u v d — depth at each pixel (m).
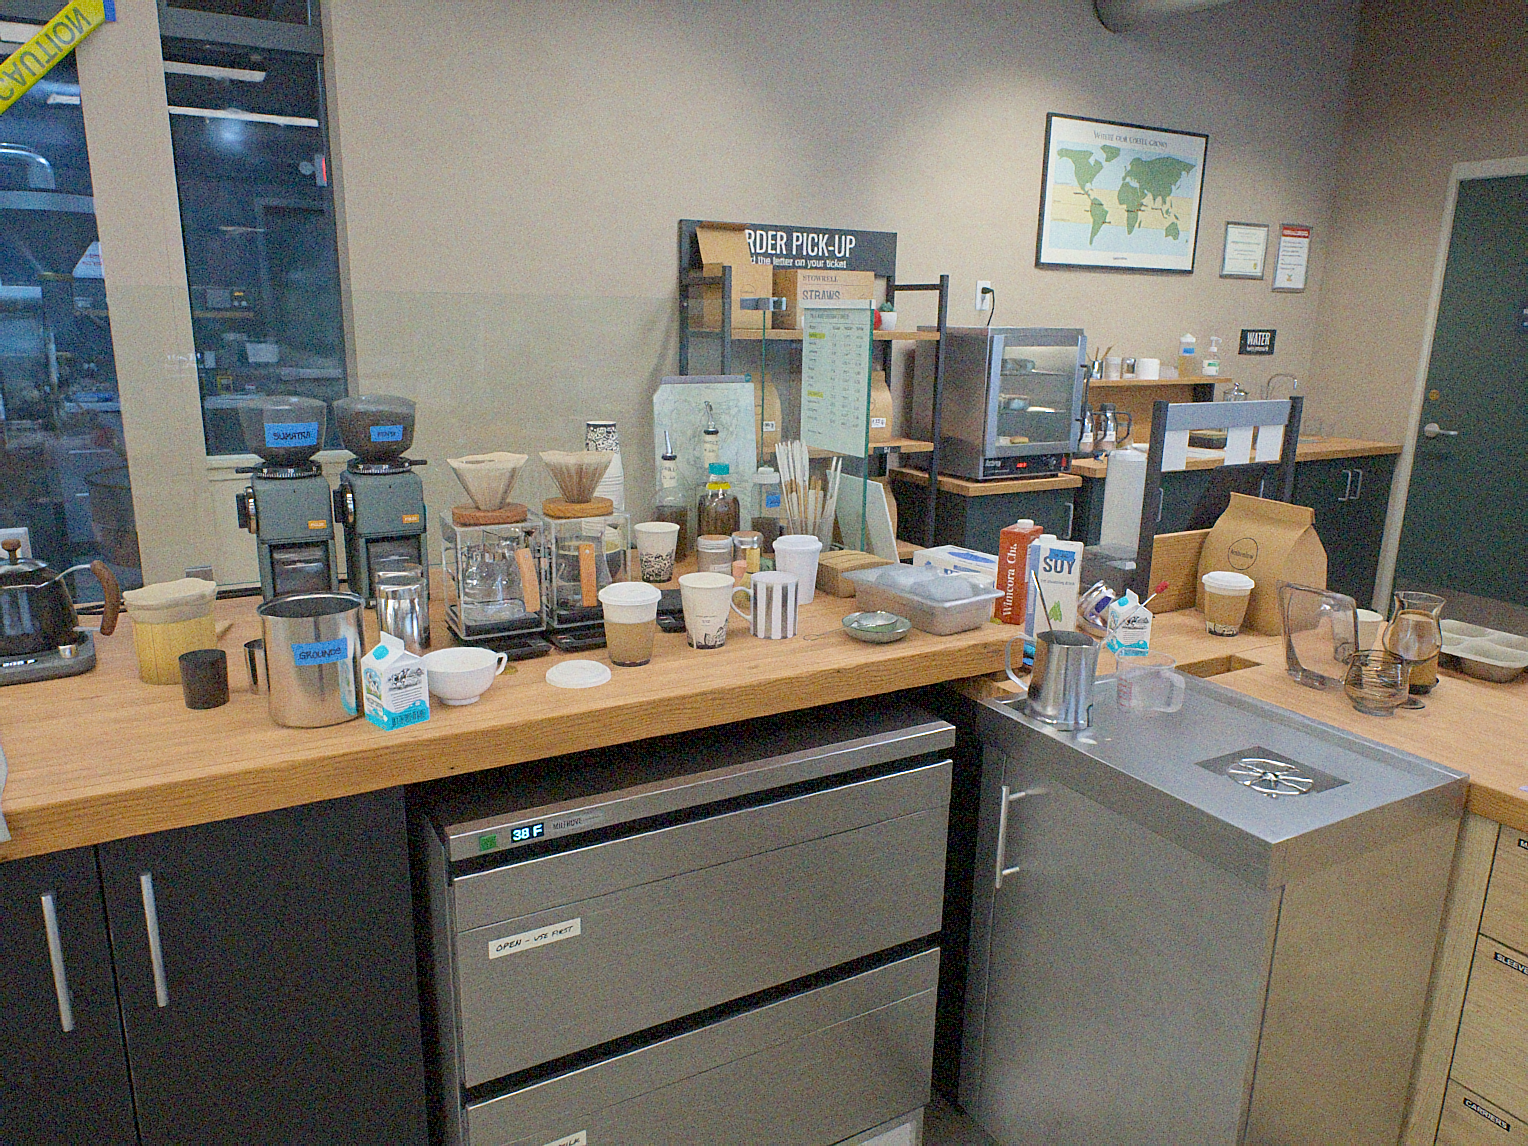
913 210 4.036
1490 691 1.804
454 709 1.425
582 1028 1.420
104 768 1.226
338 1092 1.403
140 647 1.487
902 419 4.228
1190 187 4.695
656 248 3.571
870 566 2.014
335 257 3.283
